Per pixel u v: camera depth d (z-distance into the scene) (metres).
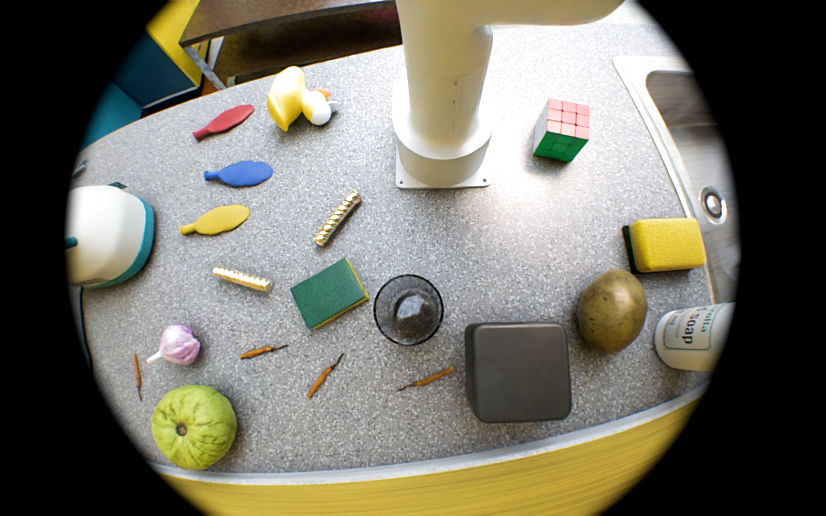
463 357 0.345
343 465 0.325
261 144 0.452
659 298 0.338
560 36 0.458
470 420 0.326
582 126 0.349
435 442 0.323
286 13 1.202
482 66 0.243
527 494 0.224
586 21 0.185
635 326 0.274
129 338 0.390
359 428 0.335
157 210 0.442
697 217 0.356
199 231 0.412
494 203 0.391
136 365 0.374
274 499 0.272
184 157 0.463
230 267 0.403
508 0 0.172
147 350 0.382
